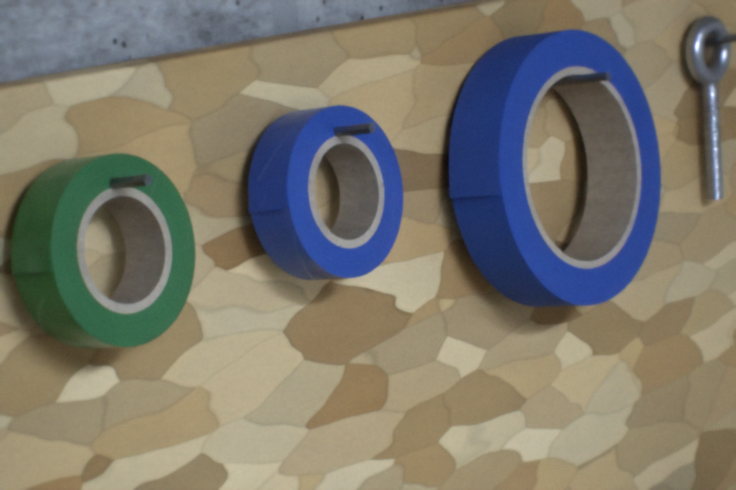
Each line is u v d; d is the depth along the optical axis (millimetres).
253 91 773
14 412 696
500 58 861
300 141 757
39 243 672
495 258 853
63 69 732
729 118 1025
